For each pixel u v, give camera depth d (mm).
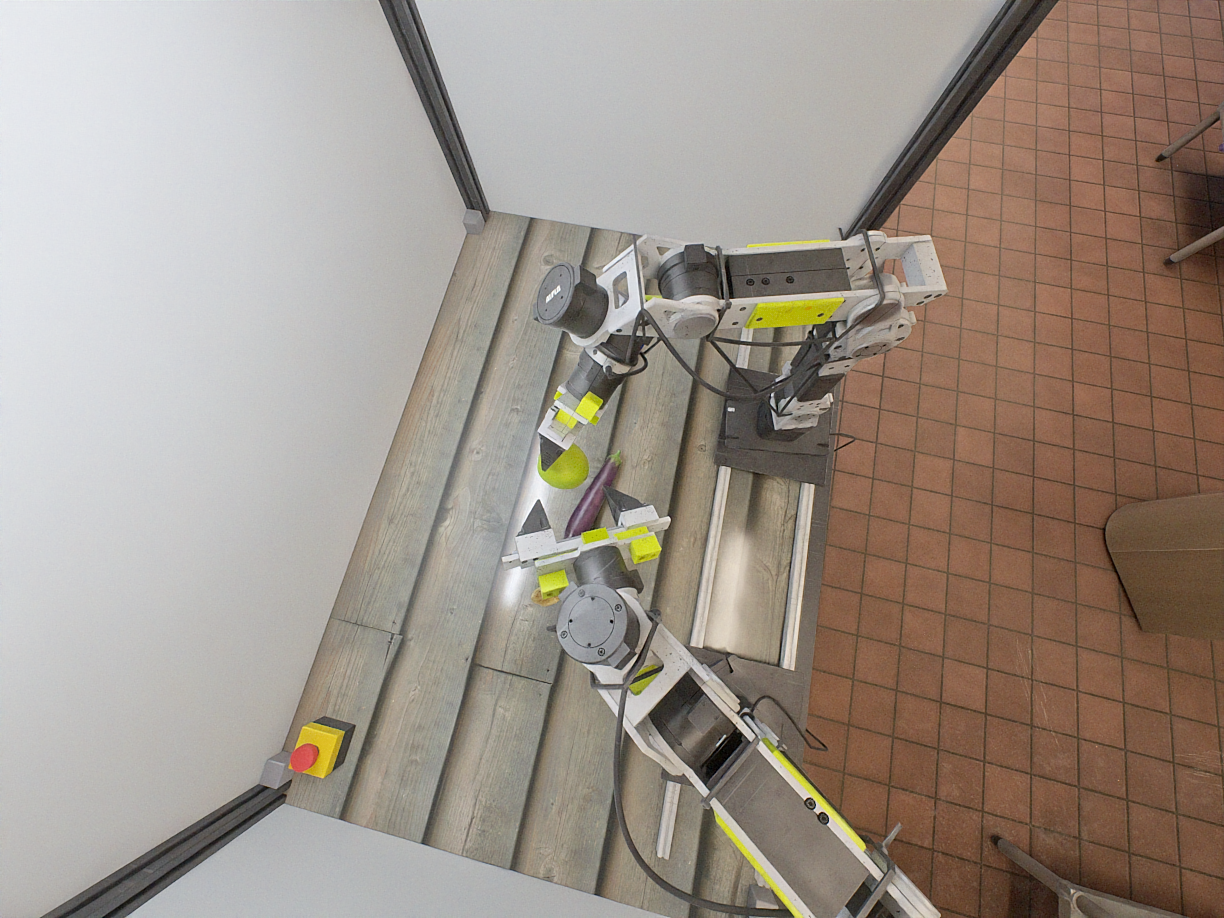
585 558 430
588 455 866
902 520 1552
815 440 822
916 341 1722
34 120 328
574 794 722
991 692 1409
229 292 499
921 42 560
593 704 755
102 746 467
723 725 329
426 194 826
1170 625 1351
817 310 392
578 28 629
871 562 1520
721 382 896
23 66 318
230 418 532
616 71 673
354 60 601
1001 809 1330
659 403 889
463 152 864
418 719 757
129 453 435
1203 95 1979
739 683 723
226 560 568
